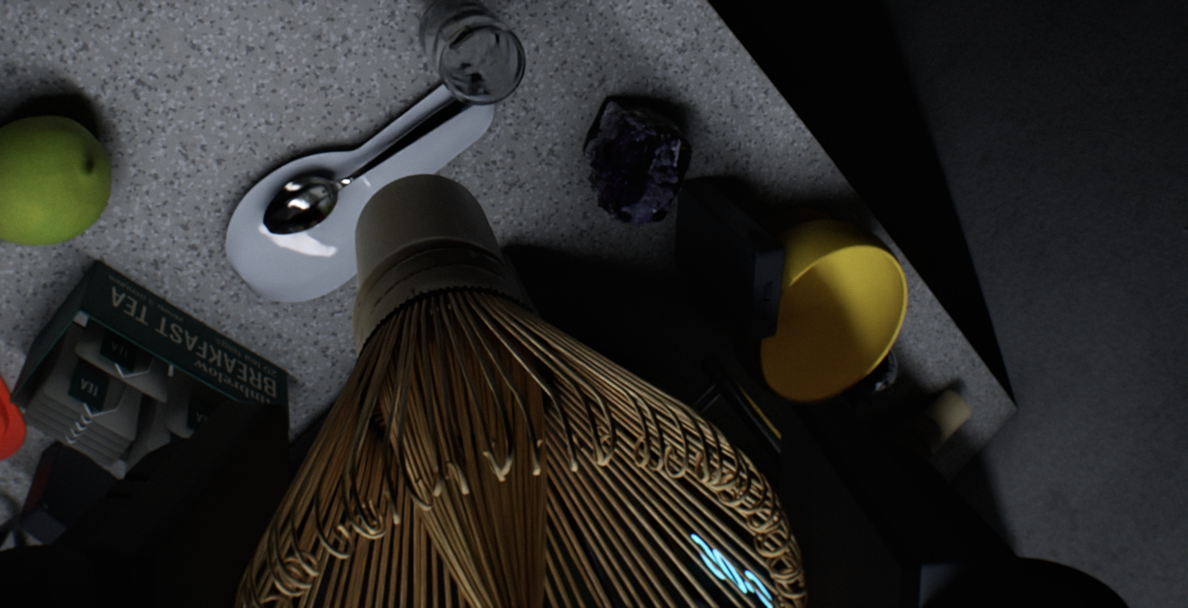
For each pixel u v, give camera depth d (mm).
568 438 70
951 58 1084
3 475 447
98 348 393
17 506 454
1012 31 1038
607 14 490
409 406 111
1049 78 943
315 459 80
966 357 657
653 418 74
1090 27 948
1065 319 729
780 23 1421
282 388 463
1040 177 860
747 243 449
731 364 579
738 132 535
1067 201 815
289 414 490
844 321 572
